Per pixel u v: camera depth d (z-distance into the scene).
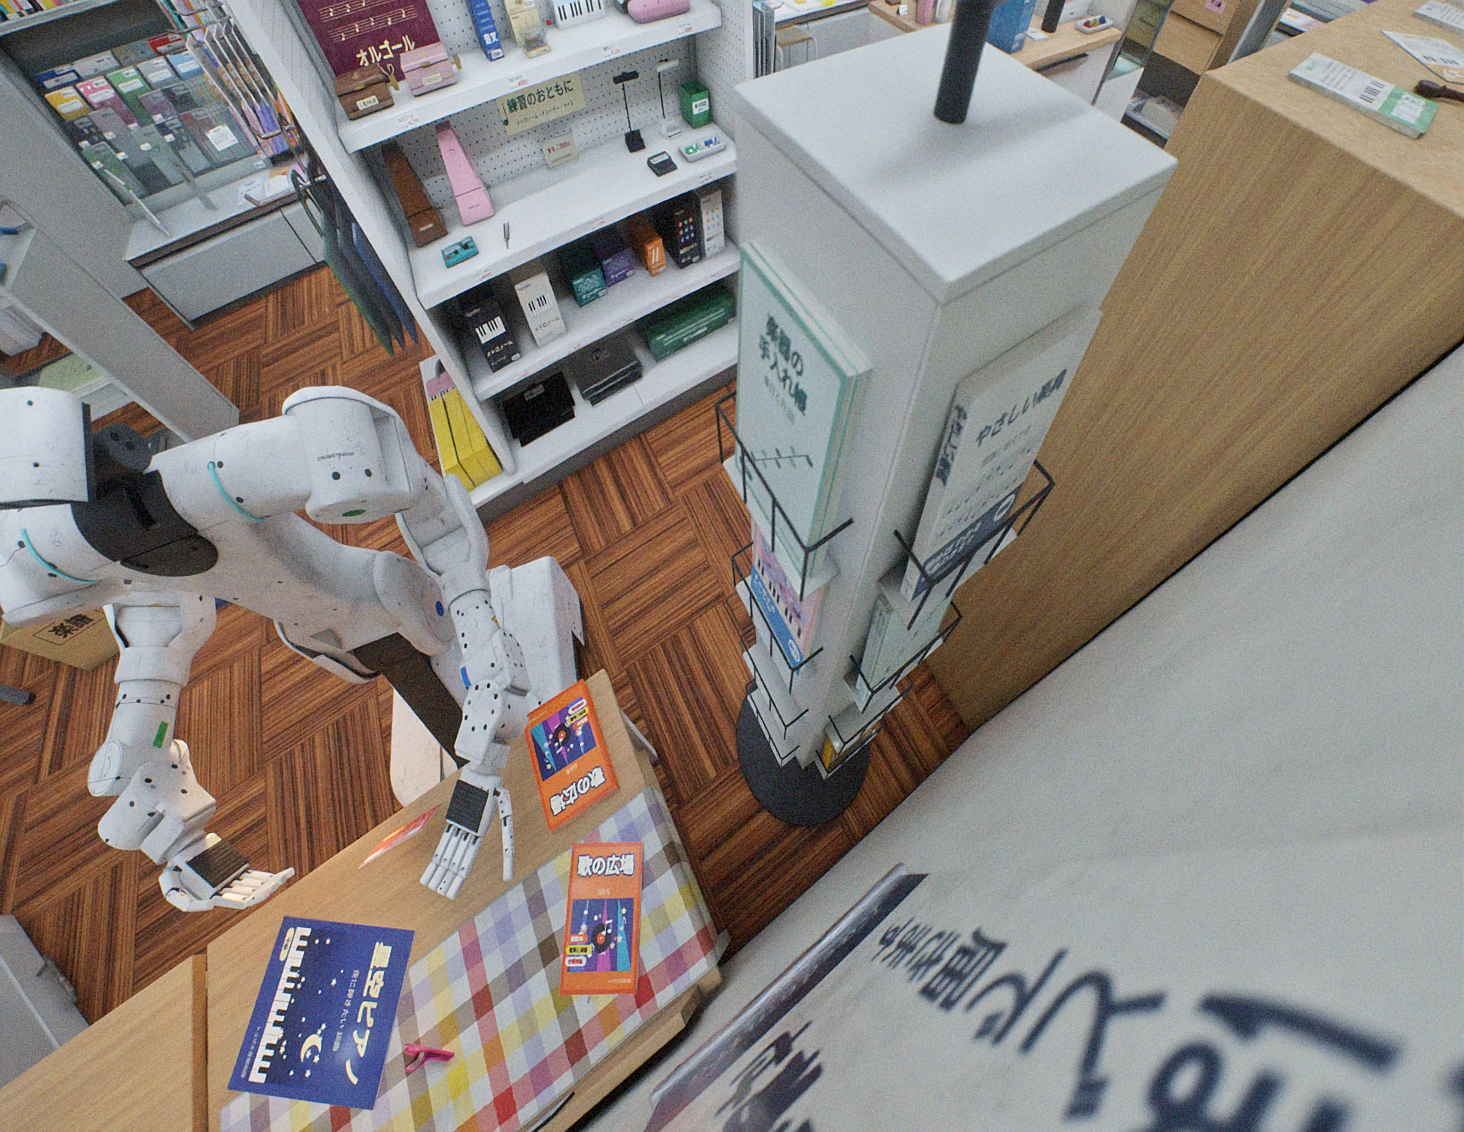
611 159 1.570
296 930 0.818
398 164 1.233
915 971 0.235
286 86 0.887
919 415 0.293
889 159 0.269
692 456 2.053
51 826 1.426
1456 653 0.128
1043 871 0.217
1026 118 0.296
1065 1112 0.100
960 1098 0.130
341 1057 0.741
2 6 1.751
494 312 1.503
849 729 0.912
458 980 0.796
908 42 0.349
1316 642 0.202
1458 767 0.101
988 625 1.265
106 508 0.495
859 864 0.919
